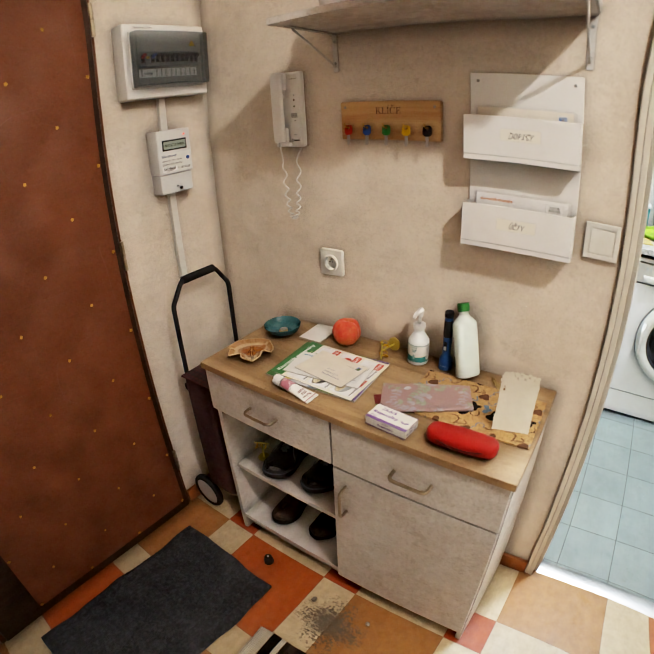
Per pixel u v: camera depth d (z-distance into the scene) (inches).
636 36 26.02
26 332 41.92
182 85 48.37
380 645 46.21
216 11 47.60
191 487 69.39
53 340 44.67
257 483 64.16
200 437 62.29
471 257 42.61
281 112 46.29
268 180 54.09
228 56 49.63
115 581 54.28
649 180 29.88
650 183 29.92
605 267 34.73
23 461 43.75
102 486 53.76
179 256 57.57
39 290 42.23
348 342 51.81
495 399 41.39
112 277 49.40
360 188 46.99
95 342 49.18
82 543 51.88
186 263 59.55
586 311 37.33
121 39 40.32
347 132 43.75
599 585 48.58
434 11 29.99
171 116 51.22
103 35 40.40
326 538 57.76
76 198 43.10
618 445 72.64
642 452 69.84
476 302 44.17
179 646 46.07
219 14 47.56
